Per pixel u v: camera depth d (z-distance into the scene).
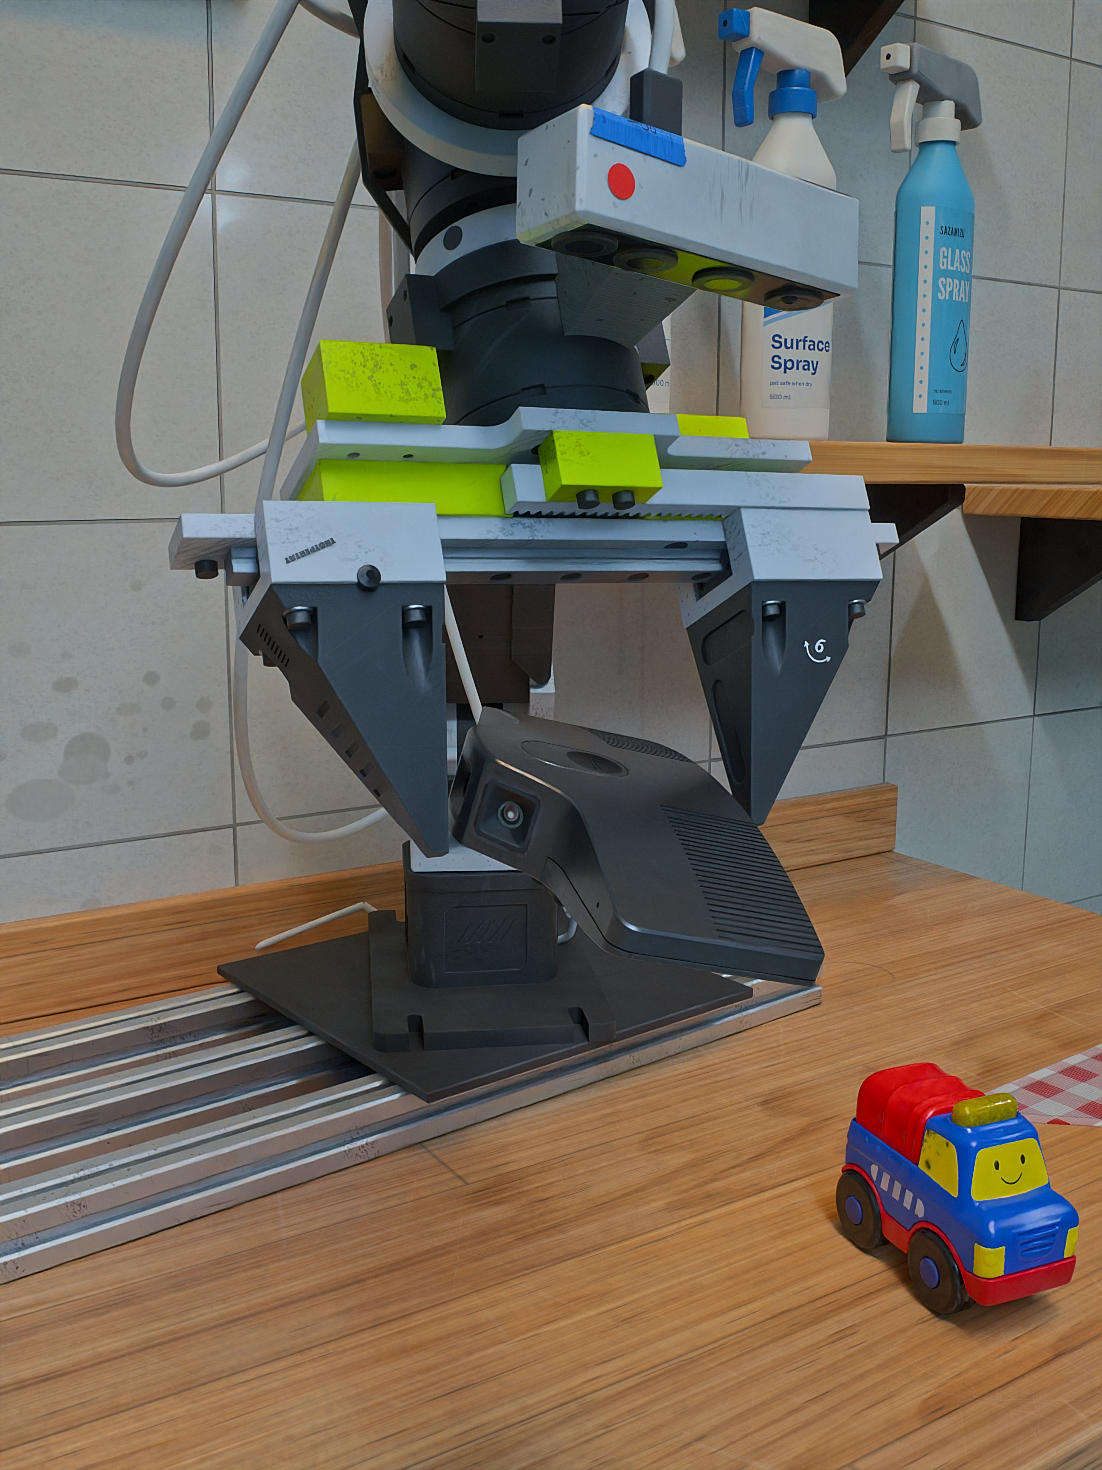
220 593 0.908
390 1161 0.691
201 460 0.888
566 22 0.308
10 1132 0.657
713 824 0.342
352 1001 0.801
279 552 0.323
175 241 0.388
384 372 0.343
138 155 0.838
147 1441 0.487
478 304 0.367
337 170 0.906
